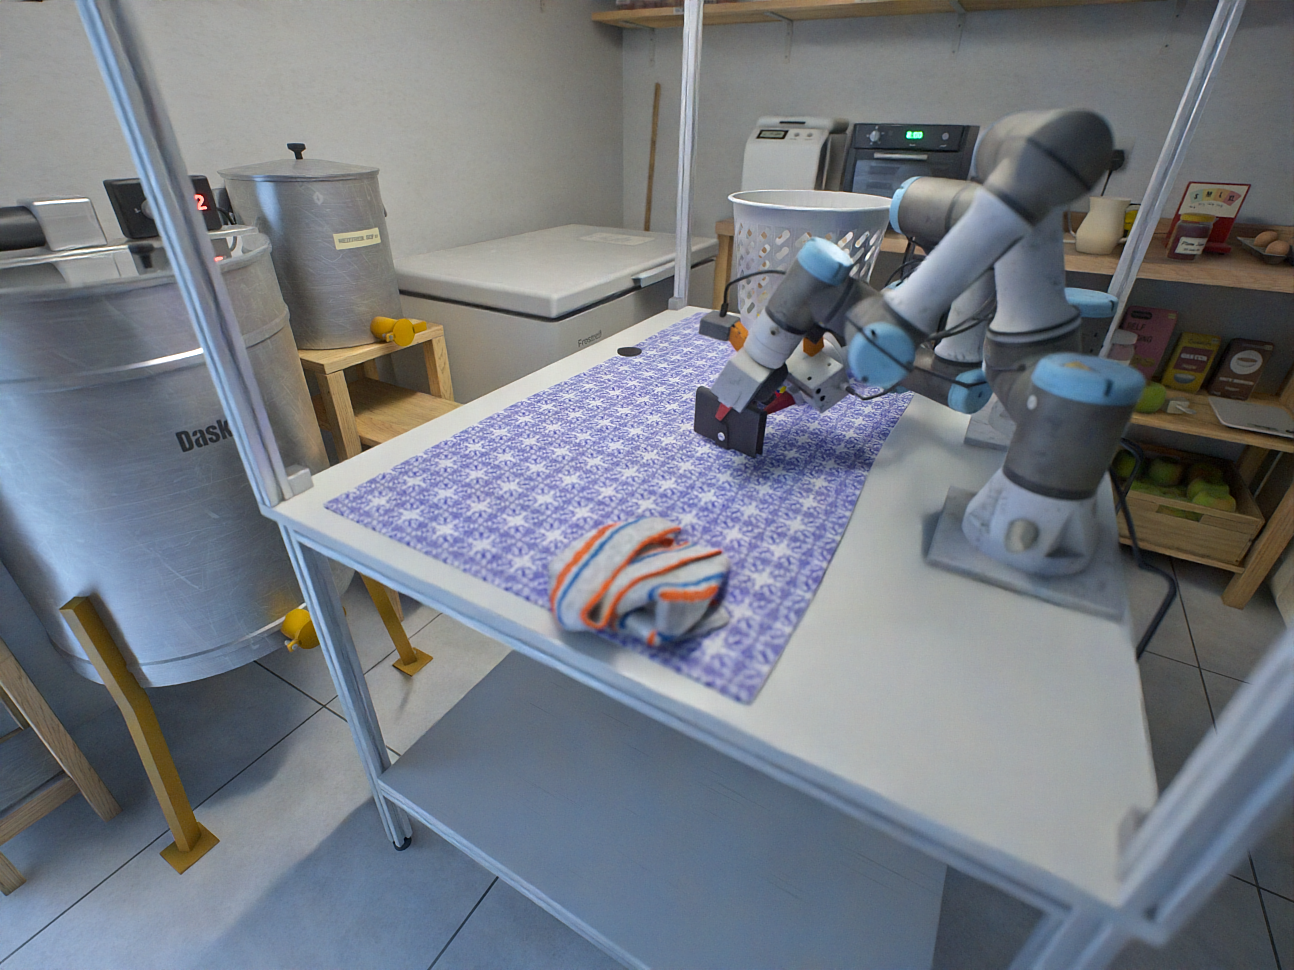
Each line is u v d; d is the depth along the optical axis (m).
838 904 0.874
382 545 0.692
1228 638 1.662
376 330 1.360
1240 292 1.810
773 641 0.569
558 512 0.749
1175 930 0.369
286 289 1.275
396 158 1.674
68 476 0.822
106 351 0.781
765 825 0.971
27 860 1.125
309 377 1.623
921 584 0.648
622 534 0.645
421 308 1.575
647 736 1.107
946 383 0.832
